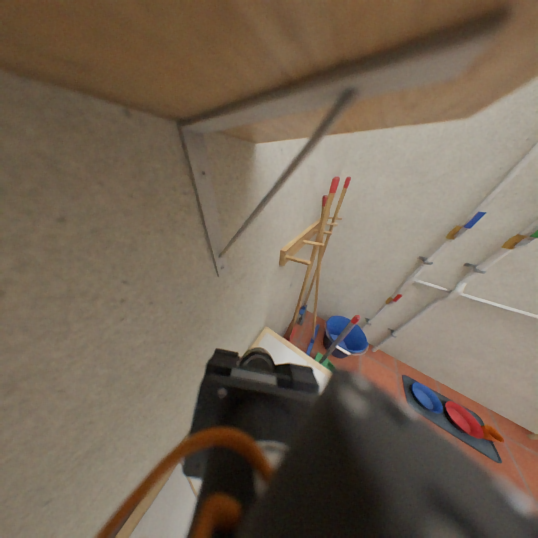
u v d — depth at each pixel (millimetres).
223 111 83
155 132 102
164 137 107
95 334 116
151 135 101
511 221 519
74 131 76
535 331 611
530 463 707
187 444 69
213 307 236
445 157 538
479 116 462
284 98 64
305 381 118
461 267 652
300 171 327
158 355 177
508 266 571
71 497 149
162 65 51
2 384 86
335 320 1170
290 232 421
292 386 118
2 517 108
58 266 88
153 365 176
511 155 462
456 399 906
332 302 1217
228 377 110
